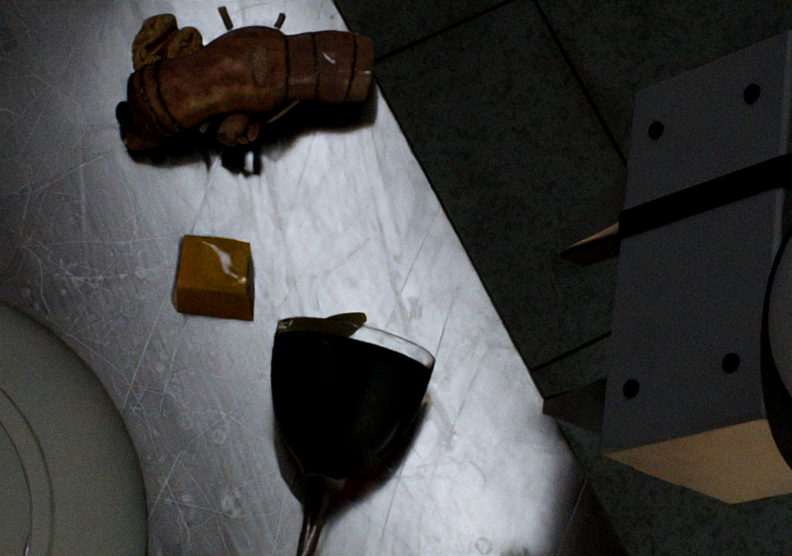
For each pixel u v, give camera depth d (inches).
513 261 70.41
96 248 37.25
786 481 27.55
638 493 68.22
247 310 36.64
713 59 72.60
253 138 36.95
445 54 72.51
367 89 37.17
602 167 71.41
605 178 71.30
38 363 35.75
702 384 26.37
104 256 37.21
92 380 36.21
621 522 67.94
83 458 35.21
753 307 26.09
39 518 34.56
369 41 37.29
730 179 27.14
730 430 25.96
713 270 26.89
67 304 36.94
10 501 34.76
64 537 34.67
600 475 68.37
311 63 36.82
